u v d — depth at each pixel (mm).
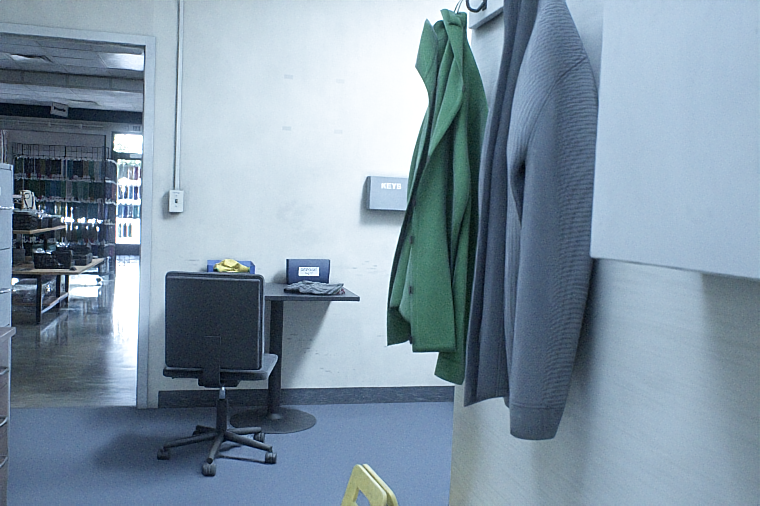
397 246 1599
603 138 845
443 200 1528
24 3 3929
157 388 4223
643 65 771
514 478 1415
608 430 1096
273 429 3878
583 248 1121
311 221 4369
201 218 4218
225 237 4257
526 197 1083
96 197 10635
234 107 4221
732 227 635
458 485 1716
